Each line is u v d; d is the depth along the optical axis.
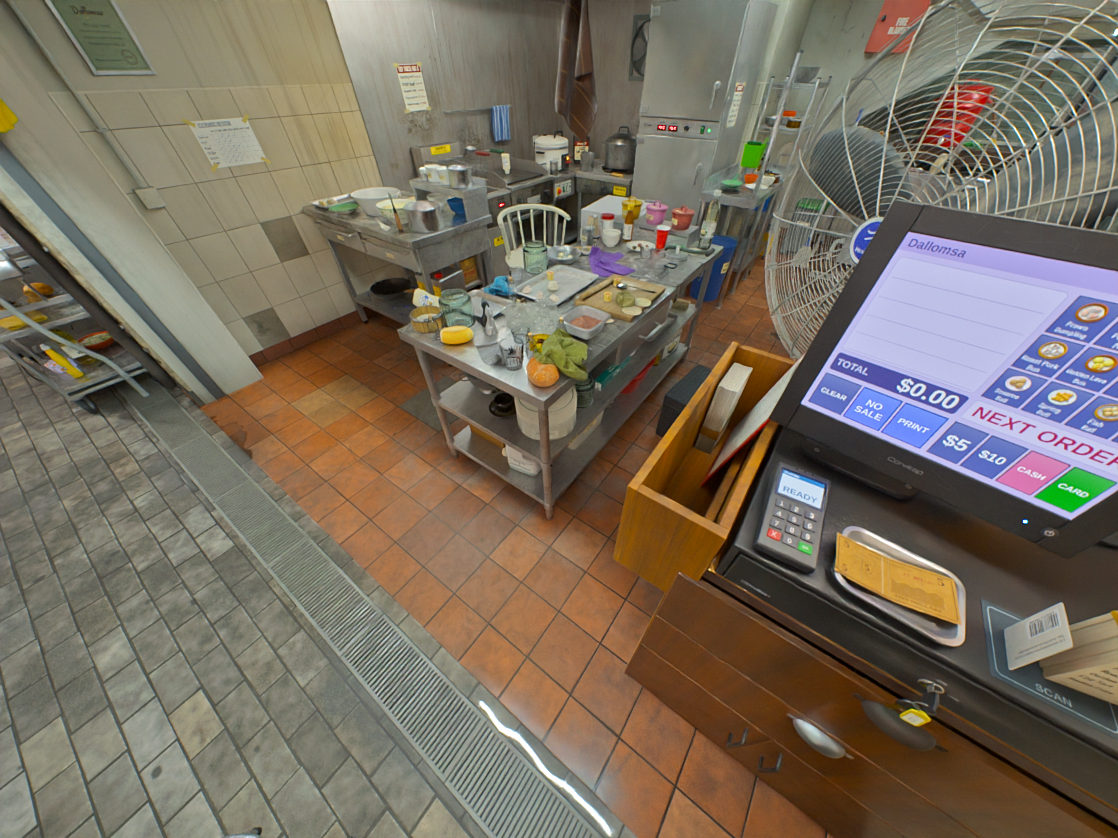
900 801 0.683
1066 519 0.449
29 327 2.014
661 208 2.153
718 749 1.206
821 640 0.547
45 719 1.255
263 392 2.500
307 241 2.634
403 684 1.329
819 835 1.073
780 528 0.527
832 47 3.210
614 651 1.406
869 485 0.610
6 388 2.525
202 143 2.041
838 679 0.572
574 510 1.850
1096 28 2.492
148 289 1.989
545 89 3.733
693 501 0.897
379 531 1.762
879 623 0.463
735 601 0.635
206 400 2.401
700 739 1.224
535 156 3.608
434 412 2.364
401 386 2.553
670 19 2.569
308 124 2.372
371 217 2.342
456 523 1.795
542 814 1.107
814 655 0.577
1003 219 0.391
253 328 2.594
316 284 2.796
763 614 0.811
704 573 0.626
